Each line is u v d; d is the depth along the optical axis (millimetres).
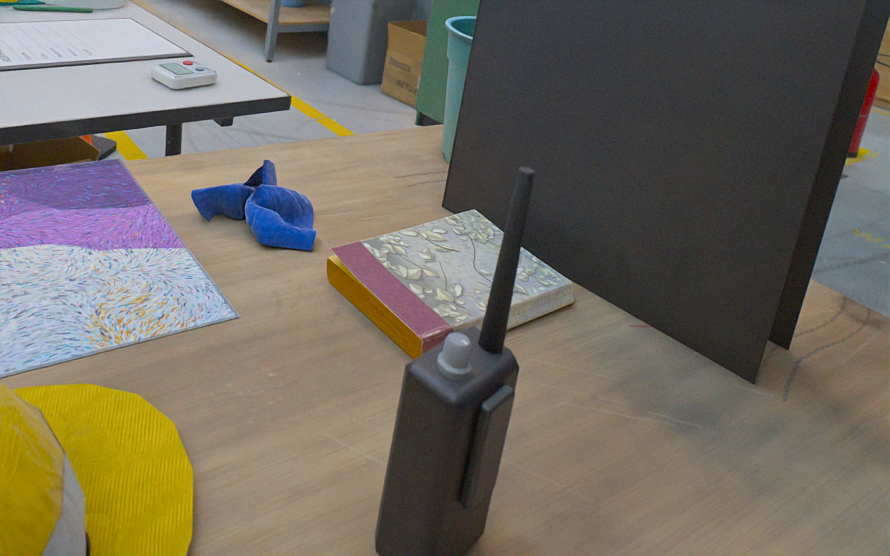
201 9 4691
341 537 358
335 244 630
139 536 334
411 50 3282
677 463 433
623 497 403
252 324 510
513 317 541
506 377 336
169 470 370
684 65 544
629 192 579
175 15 4442
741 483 424
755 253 511
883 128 3962
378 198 727
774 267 502
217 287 546
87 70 998
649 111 565
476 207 694
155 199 667
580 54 608
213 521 358
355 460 405
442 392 317
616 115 586
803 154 487
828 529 400
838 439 471
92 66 1018
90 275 540
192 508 363
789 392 511
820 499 420
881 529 404
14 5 1262
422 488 324
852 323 611
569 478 412
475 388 322
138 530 336
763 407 492
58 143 1662
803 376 531
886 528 406
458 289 549
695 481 421
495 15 671
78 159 1596
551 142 631
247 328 505
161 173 721
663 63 556
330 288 564
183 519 346
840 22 469
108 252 573
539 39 637
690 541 381
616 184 587
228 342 488
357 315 535
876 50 513
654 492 410
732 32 518
